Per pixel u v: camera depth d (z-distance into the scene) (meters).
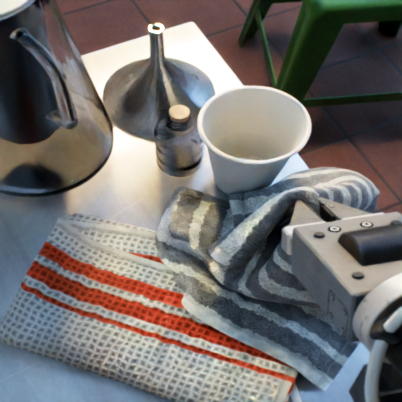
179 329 0.599
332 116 1.651
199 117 0.587
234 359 0.590
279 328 0.597
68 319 0.599
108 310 0.605
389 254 0.421
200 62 0.745
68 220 0.640
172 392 0.582
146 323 0.601
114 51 0.749
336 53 1.730
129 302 0.608
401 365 0.371
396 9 1.233
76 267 0.621
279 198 0.529
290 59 1.369
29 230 0.659
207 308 0.598
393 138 1.629
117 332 0.596
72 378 0.602
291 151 0.575
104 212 0.669
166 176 0.687
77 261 0.625
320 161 1.599
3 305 0.628
